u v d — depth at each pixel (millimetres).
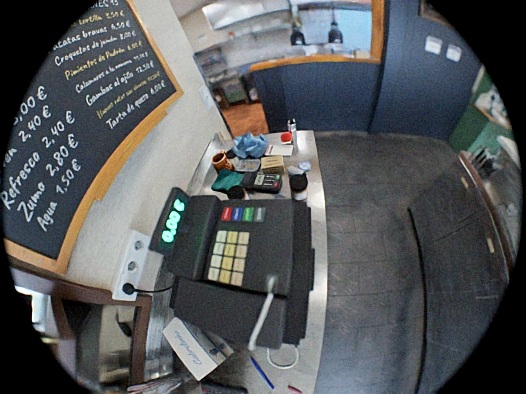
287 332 272
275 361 295
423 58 674
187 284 313
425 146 1481
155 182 489
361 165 1627
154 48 322
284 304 251
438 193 719
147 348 302
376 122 1648
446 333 325
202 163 761
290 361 287
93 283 225
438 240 704
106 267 277
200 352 297
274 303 254
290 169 615
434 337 408
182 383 264
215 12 1492
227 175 727
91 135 227
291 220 378
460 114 908
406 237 1061
